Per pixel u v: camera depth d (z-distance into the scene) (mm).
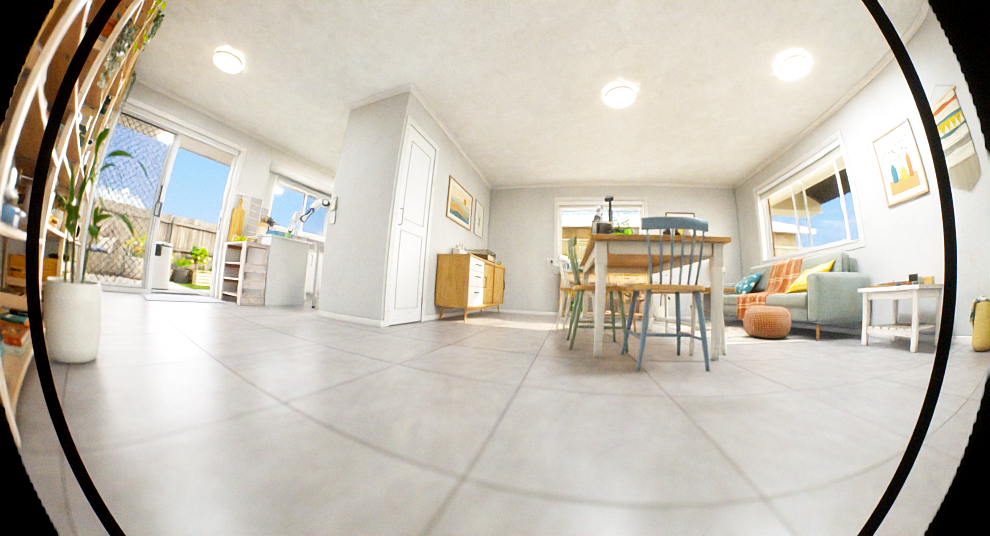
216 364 744
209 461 300
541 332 2519
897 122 676
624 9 1402
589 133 3114
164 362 597
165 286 2441
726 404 697
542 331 2589
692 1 1171
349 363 1103
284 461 386
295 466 382
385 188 2348
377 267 2269
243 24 1315
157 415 339
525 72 2207
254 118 2626
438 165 3129
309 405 644
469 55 2029
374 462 456
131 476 158
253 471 328
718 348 1266
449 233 3497
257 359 915
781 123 2014
